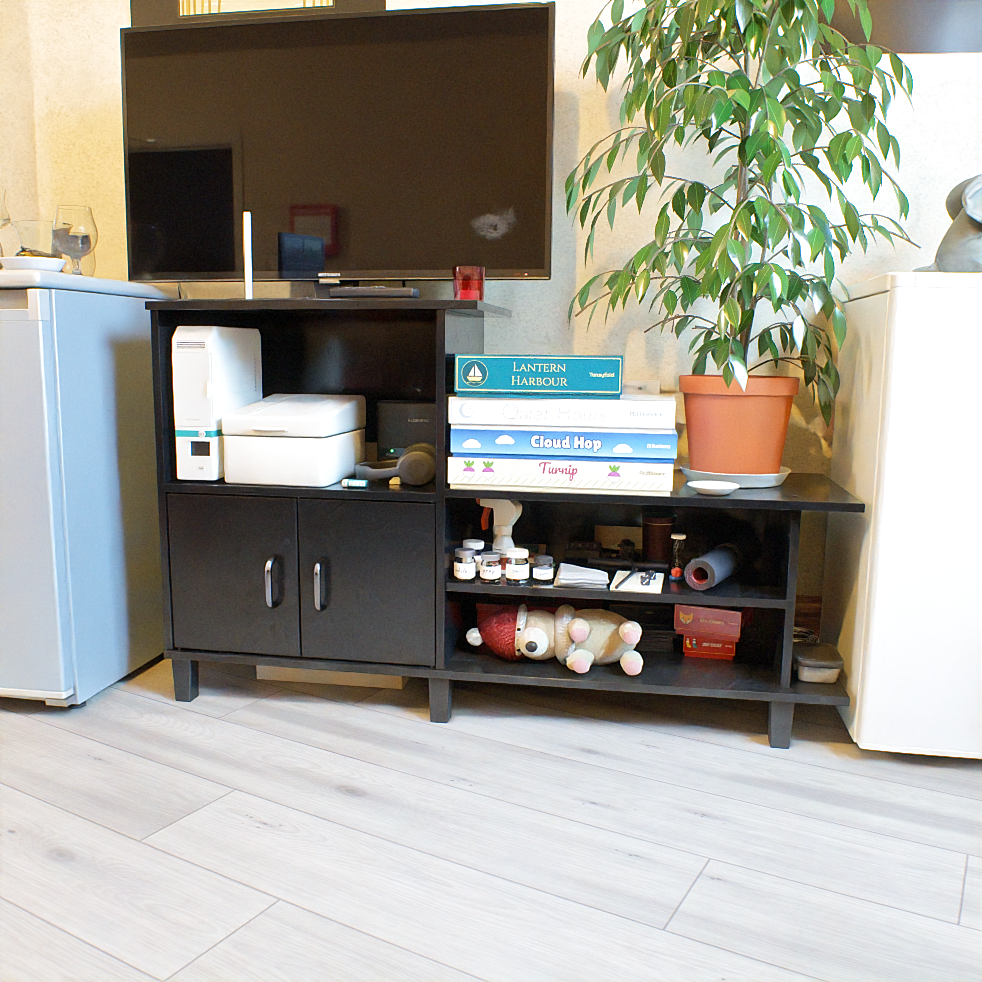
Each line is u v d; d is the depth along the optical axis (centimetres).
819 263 195.8
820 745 167.6
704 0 148.6
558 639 174.0
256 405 185.3
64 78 218.0
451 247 186.5
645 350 204.8
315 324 208.5
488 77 180.1
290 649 179.4
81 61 216.6
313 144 188.0
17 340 162.7
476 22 178.9
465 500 188.8
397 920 114.7
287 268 192.9
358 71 184.2
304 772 155.2
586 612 177.0
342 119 186.2
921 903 118.5
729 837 135.3
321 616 177.2
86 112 218.3
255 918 114.6
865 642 158.3
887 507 152.1
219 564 179.2
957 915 115.8
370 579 174.3
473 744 167.3
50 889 119.7
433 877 124.4
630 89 196.9
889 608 154.4
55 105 219.4
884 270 193.7
